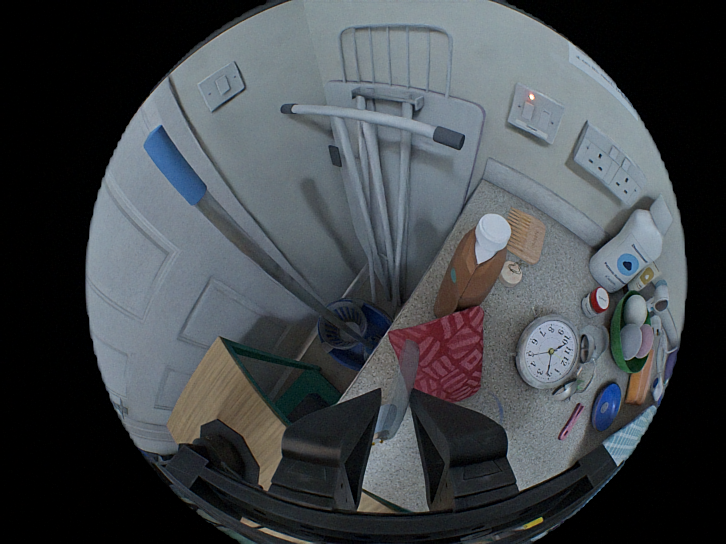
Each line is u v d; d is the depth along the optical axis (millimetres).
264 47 235
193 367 568
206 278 529
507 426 278
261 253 302
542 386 256
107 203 137
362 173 563
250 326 802
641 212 184
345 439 60
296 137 501
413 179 556
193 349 554
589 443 221
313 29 268
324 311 538
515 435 269
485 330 344
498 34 160
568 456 224
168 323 434
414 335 235
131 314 299
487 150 406
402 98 350
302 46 304
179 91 154
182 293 462
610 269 299
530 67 189
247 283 697
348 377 1175
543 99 216
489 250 184
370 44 277
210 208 197
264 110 370
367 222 659
